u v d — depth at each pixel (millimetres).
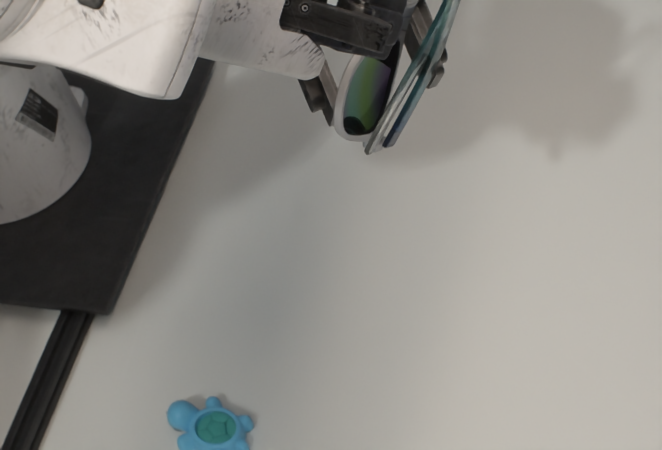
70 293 1036
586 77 1130
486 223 1042
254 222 1087
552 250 1013
